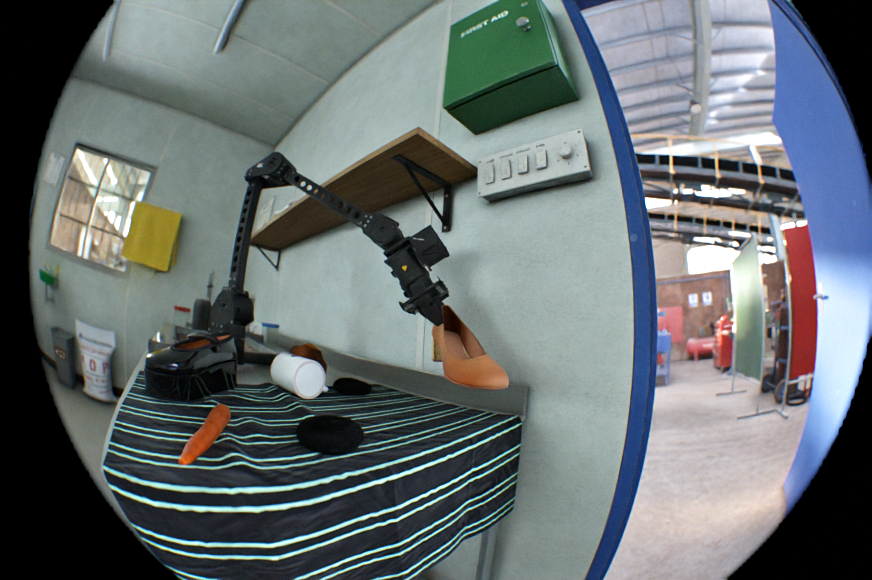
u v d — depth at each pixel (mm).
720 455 1095
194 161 1895
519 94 610
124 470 66
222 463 177
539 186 606
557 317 540
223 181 2141
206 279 1967
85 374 684
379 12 1257
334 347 999
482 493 381
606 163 534
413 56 1152
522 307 592
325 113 1712
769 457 692
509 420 478
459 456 353
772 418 1162
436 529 291
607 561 303
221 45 1186
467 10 996
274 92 1814
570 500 410
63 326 625
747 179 4487
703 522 546
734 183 5004
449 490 326
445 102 675
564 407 484
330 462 258
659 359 5842
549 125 639
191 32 989
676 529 605
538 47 527
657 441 1724
